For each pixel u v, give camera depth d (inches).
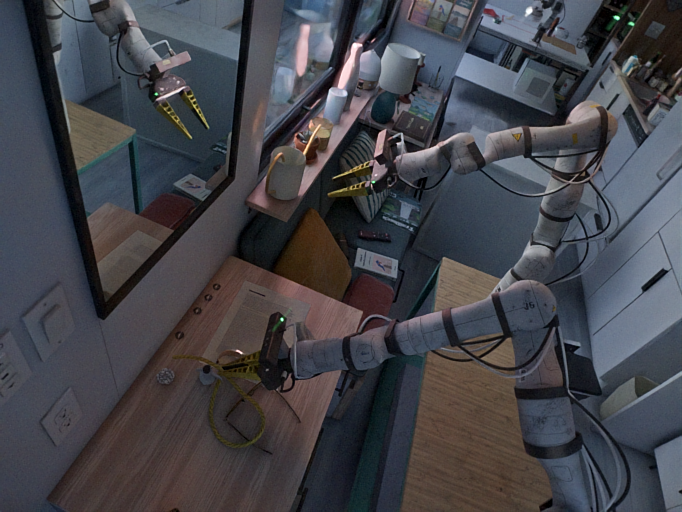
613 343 90.85
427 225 105.09
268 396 41.89
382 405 72.64
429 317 32.99
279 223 57.29
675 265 81.78
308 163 57.23
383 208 89.33
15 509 28.22
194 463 36.21
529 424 30.03
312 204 69.62
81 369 29.71
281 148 50.31
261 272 52.24
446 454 43.94
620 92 136.92
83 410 32.34
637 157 110.70
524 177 88.70
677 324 76.33
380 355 33.27
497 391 50.79
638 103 124.66
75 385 29.76
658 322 80.19
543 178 90.28
